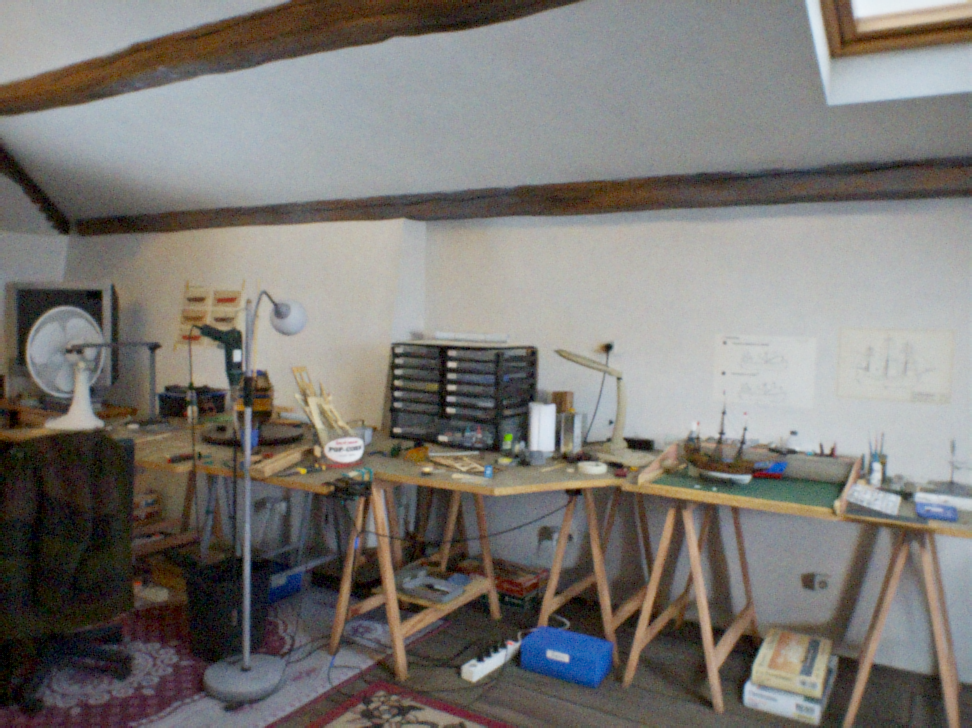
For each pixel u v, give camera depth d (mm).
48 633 2482
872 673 2996
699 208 3402
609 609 3032
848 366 3110
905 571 3027
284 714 2566
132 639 3108
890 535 3051
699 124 2816
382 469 2894
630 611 3208
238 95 3204
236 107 3317
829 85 2550
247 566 2736
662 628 3401
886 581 2961
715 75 2501
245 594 2740
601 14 2298
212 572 3090
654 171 3247
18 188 4704
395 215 4005
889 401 3037
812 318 3176
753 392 3307
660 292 3506
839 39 2454
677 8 2213
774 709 2660
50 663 2661
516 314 3895
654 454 3375
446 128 3186
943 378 2938
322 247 4273
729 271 3344
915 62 2418
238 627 2956
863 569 3106
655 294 3519
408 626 2928
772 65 2396
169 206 4835
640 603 3313
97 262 5349
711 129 2836
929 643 2990
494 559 3857
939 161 2746
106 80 3060
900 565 2355
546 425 3360
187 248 4866
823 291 3151
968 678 2924
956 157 2719
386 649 3093
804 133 2751
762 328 3280
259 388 3373
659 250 3502
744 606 3357
